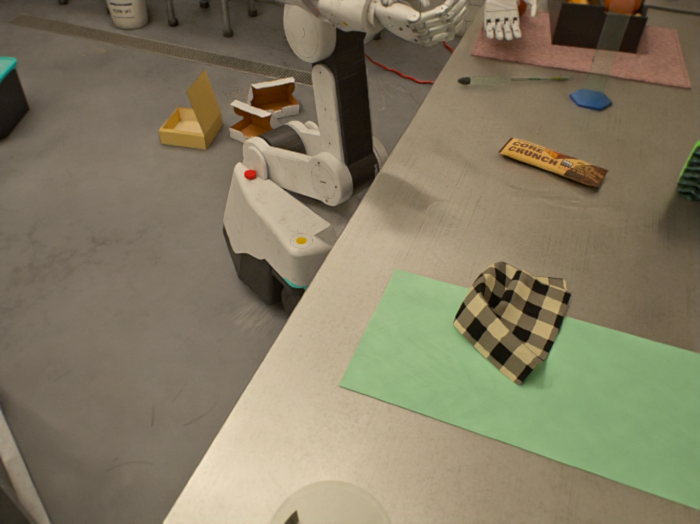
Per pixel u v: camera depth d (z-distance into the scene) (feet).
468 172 3.493
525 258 2.966
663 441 2.243
